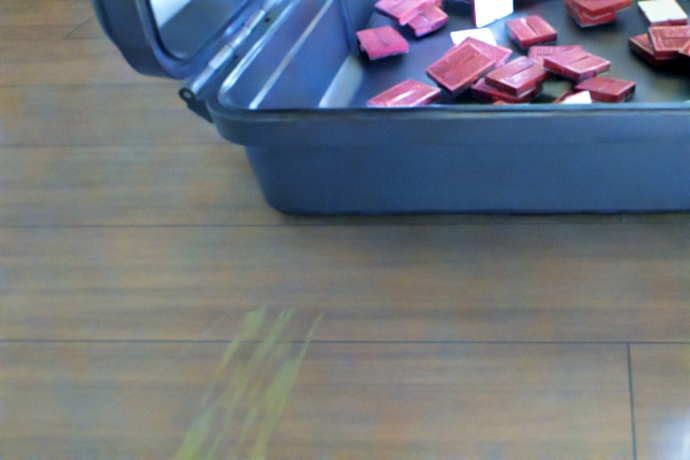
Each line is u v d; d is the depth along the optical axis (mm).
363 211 455
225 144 550
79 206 493
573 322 391
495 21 704
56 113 599
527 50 651
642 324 388
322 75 572
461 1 748
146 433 345
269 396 359
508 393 355
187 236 463
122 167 530
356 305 408
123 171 526
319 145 410
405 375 367
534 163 425
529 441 333
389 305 407
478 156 423
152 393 364
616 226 454
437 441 335
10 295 425
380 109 401
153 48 377
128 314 409
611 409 345
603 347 376
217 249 451
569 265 427
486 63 591
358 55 644
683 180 428
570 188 436
